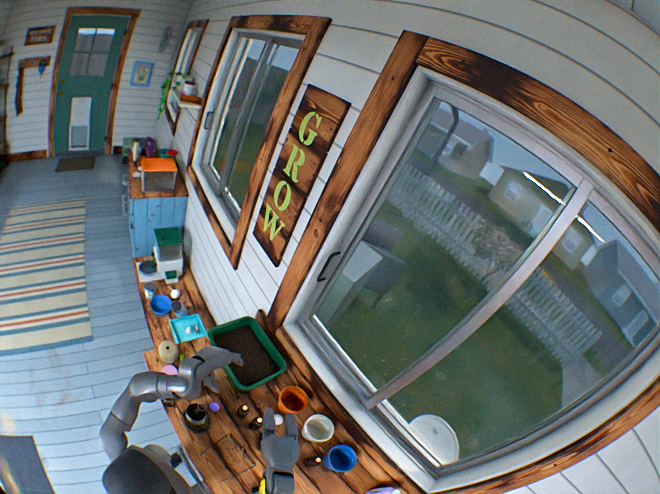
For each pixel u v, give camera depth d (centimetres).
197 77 159.2
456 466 56.8
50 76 138.6
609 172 26.7
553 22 27.6
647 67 15.2
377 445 69.1
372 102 58.7
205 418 59.8
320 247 77.2
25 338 73.2
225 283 134.1
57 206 166.8
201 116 145.4
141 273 154.0
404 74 51.8
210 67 139.3
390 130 59.4
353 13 60.6
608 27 18.7
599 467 19.3
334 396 81.0
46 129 175.3
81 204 190.3
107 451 26.5
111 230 194.0
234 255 117.1
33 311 91.1
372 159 63.0
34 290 101.3
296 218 83.0
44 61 115.4
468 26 40.7
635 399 19.1
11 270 90.6
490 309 50.9
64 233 154.9
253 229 102.2
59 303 113.1
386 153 64.7
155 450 55.1
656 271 24.1
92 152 254.8
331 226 73.5
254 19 95.9
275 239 91.7
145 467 22.1
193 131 160.8
